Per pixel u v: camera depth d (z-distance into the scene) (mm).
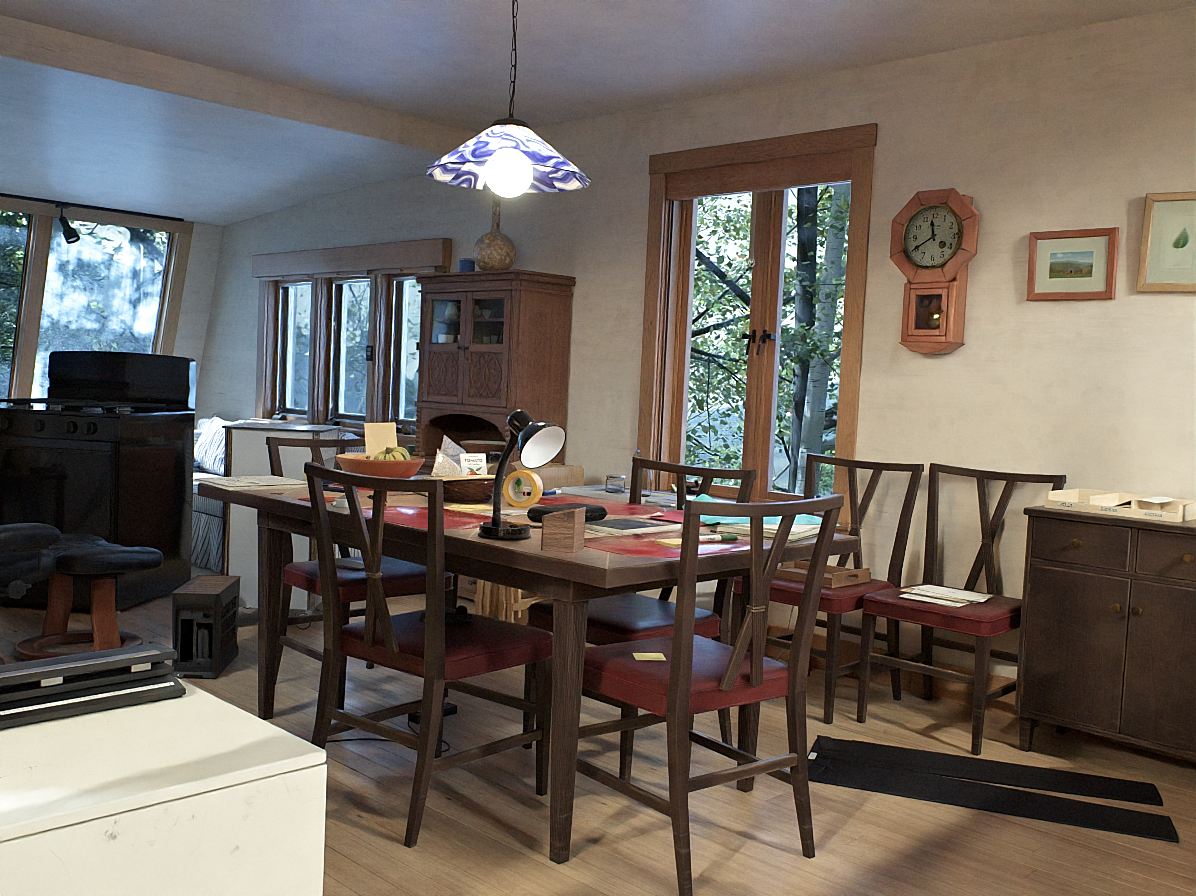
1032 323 3968
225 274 8135
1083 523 3474
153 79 4714
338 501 3160
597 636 3190
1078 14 3722
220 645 4087
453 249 6270
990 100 4067
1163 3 3584
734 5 3790
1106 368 3792
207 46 4576
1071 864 2767
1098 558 3443
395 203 6652
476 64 4657
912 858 2759
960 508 4167
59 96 4935
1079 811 3111
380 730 2813
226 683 3992
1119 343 3761
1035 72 3950
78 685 1343
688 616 2476
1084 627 3475
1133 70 3719
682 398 5272
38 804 1054
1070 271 3853
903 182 4315
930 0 3655
